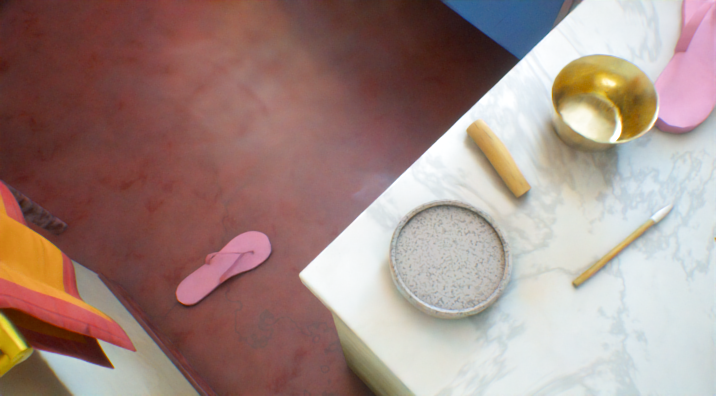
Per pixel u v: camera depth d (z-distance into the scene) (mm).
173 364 1287
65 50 1752
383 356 616
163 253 1505
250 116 1651
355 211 1532
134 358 1029
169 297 1461
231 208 1546
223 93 1682
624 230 661
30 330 521
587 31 764
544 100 728
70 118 1664
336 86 1681
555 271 646
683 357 608
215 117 1653
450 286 623
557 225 666
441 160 701
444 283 625
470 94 1657
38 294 486
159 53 1740
